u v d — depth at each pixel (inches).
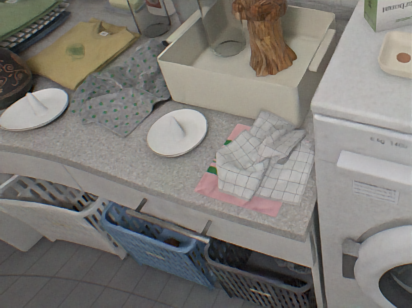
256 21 31.95
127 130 30.93
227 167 27.79
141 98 32.19
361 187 23.18
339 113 19.54
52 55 37.09
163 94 33.98
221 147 30.22
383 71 21.60
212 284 51.96
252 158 28.90
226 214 26.14
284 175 28.08
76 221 47.95
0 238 53.27
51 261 54.87
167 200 27.58
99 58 36.96
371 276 26.25
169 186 27.35
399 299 29.66
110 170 28.06
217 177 28.09
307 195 27.21
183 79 31.50
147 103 32.08
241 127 31.78
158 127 31.14
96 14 44.12
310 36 39.42
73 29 40.60
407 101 19.84
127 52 38.94
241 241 31.12
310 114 33.05
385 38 22.78
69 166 32.08
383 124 19.18
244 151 29.84
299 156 29.30
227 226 29.94
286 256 30.55
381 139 19.79
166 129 31.25
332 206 25.45
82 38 39.25
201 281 51.16
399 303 29.70
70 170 32.60
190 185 27.51
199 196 26.86
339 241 28.34
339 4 43.95
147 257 50.41
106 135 30.61
